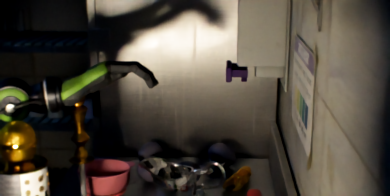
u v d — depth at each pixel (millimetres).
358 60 602
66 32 2936
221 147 1463
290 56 1256
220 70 1510
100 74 1025
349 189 637
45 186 942
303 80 1013
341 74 691
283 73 1326
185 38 1494
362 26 586
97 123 1574
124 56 1517
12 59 3039
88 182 1277
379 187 513
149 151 1468
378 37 523
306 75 975
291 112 1222
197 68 1513
